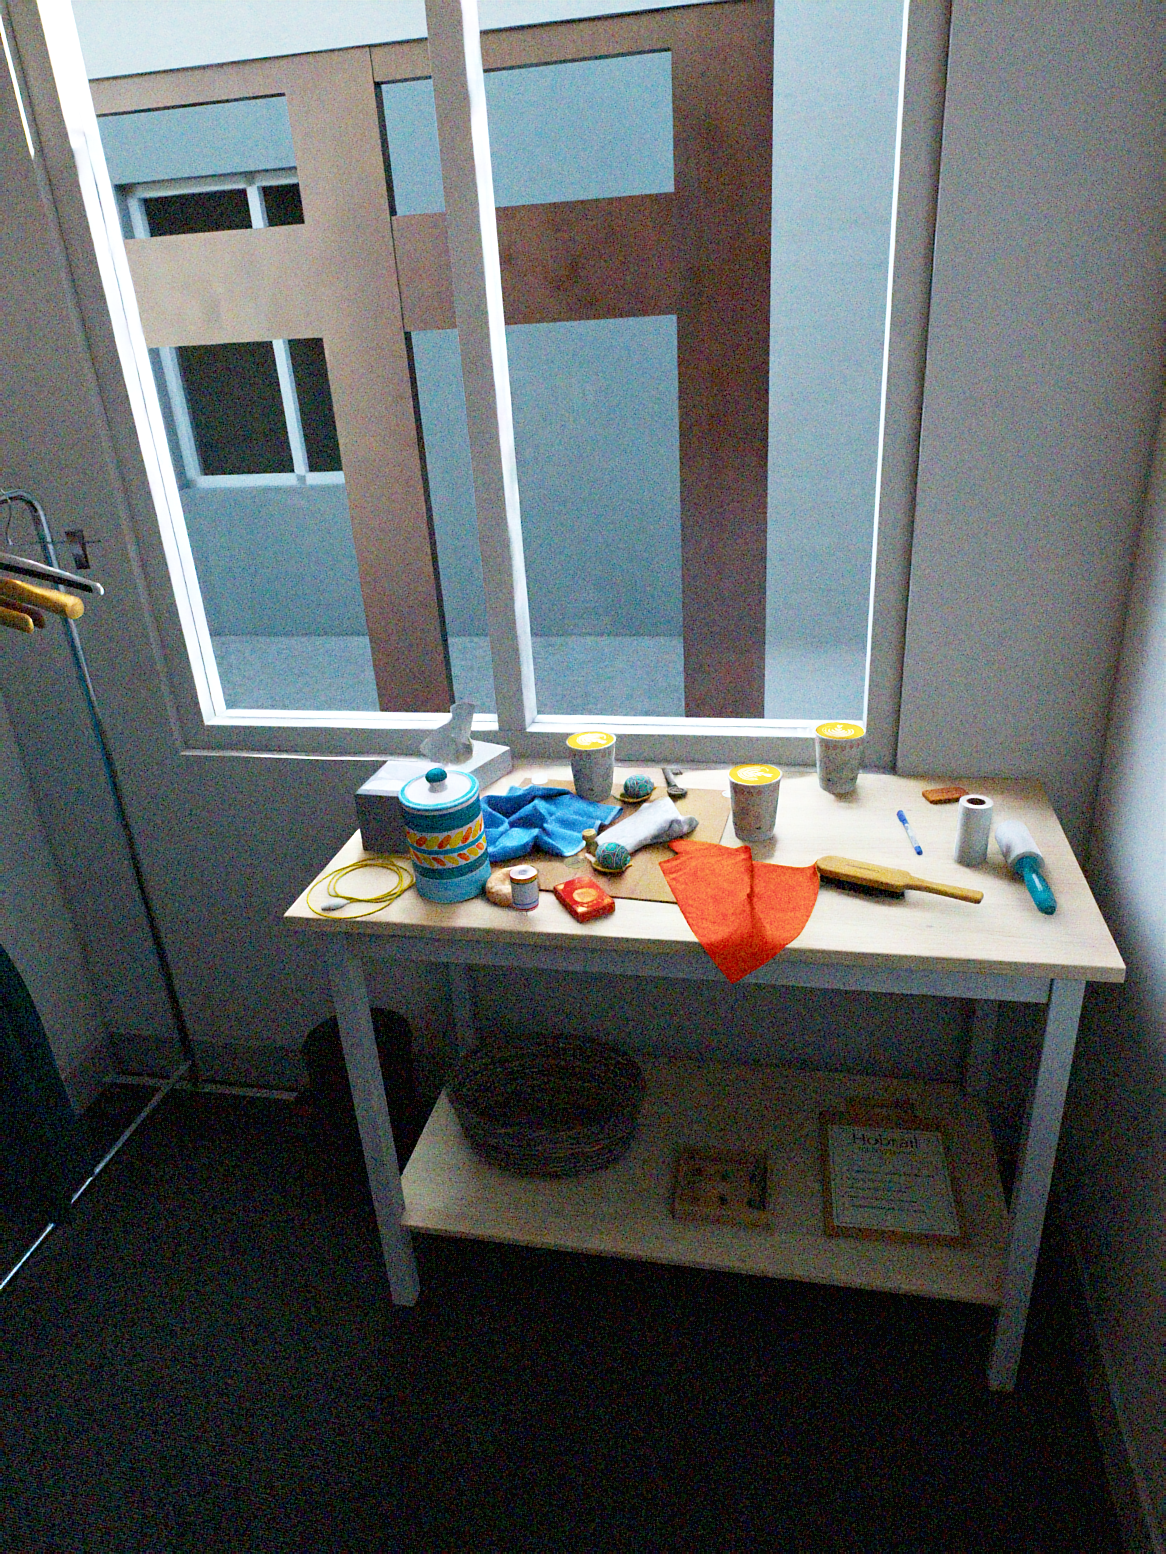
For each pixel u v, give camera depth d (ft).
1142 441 5.265
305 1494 5.465
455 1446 5.652
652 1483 5.413
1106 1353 5.473
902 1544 5.079
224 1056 8.417
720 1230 5.996
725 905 4.996
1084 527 5.490
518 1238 6.031
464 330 5.790
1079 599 5.649
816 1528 5.168
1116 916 5.631
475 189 5.476
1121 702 5.666
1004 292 5.110
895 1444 5.523
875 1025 7.089
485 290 5.679
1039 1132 4.962
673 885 5.192
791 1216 6.058
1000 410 5.334
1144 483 5.344
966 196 4.973
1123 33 4.600
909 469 5.633
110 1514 5.430
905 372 5.436
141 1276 6.806
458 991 7.376
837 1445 5.536
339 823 7.270
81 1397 6.046
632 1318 6.308
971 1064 6.769
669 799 5.974
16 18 5.570
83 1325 6.490
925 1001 6.928
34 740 7.499
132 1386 6.091
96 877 7.941
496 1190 6.371
